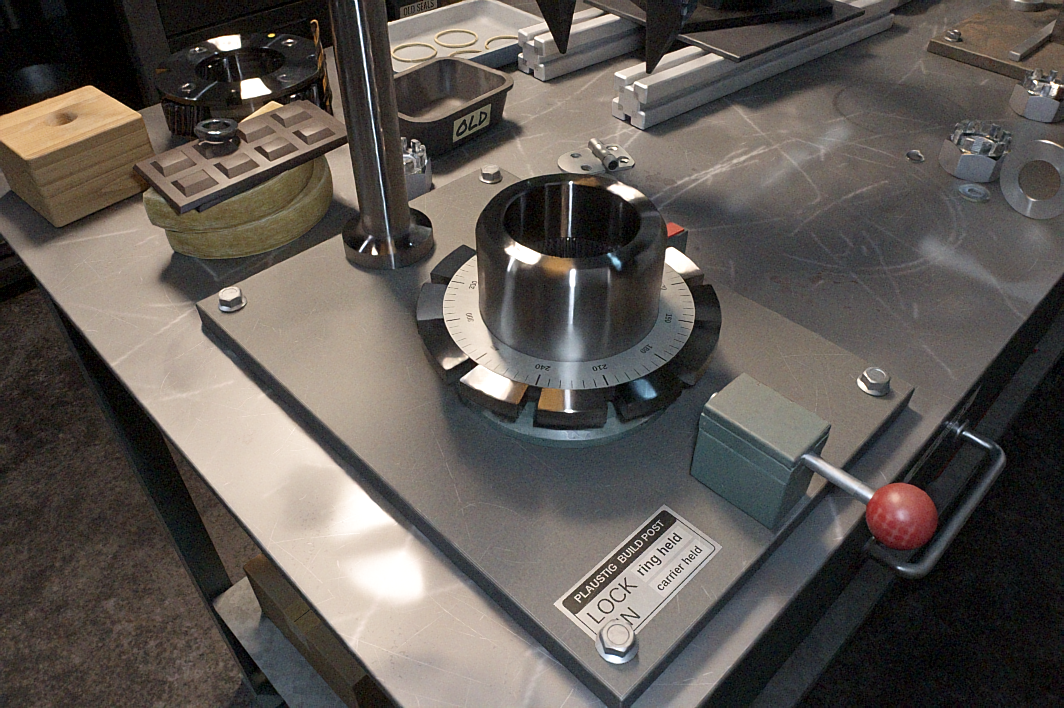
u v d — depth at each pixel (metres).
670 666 0.335
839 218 0.593
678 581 0.347
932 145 0.680
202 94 0.620
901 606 1.345
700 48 0.732
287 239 0.563
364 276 0.511
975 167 0.627
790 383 0.439
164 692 1.230
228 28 2.000
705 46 0.726
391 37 0.825
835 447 0.404
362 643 0.342
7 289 1.998
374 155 0.476
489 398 0.371
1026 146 0.576
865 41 0.858
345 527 0.387
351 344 0.462
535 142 0.678
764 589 0.362
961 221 0.591
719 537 0.364
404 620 0.350
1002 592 1.363
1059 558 1.412
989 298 0.522
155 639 1.297
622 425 0.406
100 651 1.279
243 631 1.058
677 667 0.334
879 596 1.103
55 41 2.642
